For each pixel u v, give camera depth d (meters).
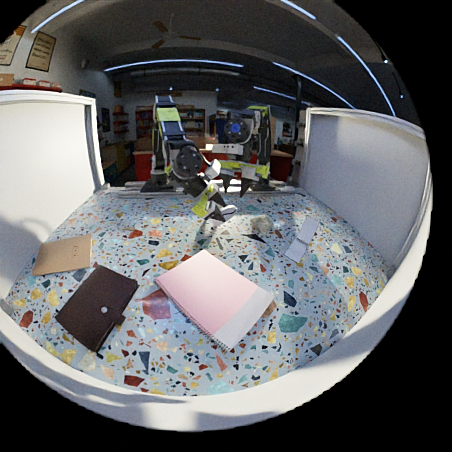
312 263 0.331
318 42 0.937
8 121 0.171
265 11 0.764
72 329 0.144
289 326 0.181
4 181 0.203
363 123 0.305
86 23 0.777
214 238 0.487
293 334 0.159
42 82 0.831
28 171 0.319
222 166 0.473
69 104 0.485
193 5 0.927
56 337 0.111
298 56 1.850
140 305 0.262
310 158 0.795
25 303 0.137
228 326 0.212
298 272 0.316
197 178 0.387
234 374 0.109
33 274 0.236
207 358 0.152
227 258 0.403
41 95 0.272
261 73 3.698
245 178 0.393
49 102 0.345
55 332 0.122
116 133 4.162
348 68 0.879
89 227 0.513
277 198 0.756
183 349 0.172
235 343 0.172
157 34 1.824
